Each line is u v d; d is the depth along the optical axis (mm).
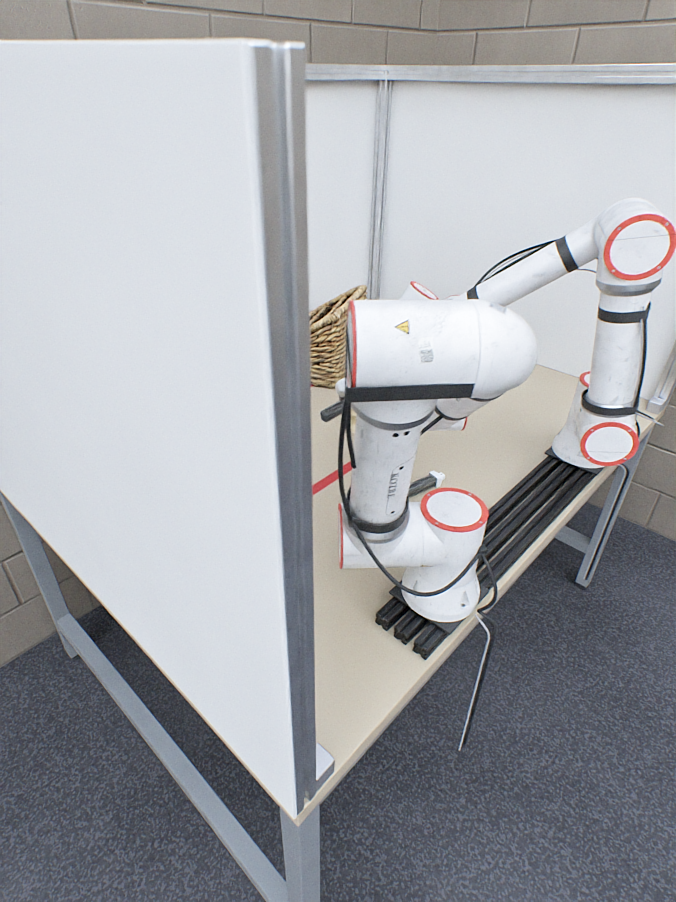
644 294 1068
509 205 1845
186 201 362
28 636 1940
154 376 505
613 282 1061
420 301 627
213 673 763
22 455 1034
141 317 474
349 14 1915
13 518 1545
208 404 456
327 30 1874
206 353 424
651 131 1508
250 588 554
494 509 1287
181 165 350
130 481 673
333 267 2160
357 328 597
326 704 917
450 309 613
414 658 991
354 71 1823
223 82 297
